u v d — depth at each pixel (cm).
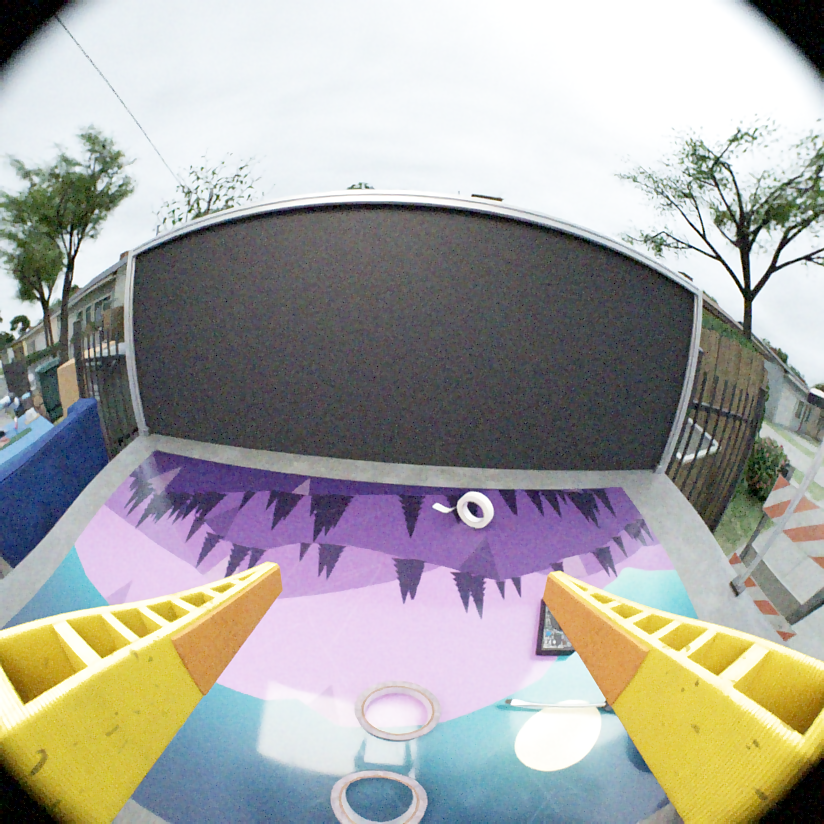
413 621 42.0
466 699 28.1
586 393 76.4
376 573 51.0
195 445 82.9
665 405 76.7
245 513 60.4
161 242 57.3
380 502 69.7
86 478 65.7
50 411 194.1
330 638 37.4
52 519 36.4
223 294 67.7
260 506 63.4
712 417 138.9
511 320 69.9
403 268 66.0
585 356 72.4
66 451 51.8
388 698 28.3
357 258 65.1
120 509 48.4
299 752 15.7
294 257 64.7
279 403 79.5
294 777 10.9
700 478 125.4
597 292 65.5
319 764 14.3
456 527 63.5
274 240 62.7
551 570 51.5
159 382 77.4
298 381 77.1
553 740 16.7
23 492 23.7
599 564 51.2
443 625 41.4
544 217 57.1
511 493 75.1
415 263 65.5
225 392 78.5
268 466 78.5
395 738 19.4
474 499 61.5
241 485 69.0
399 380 76.6
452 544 58.9
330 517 63.5
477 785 11.5
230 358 74.6
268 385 77.6
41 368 157.2
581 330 69.8
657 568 45.8
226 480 69.7
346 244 63.7
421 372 75.7
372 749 18.8
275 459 82.0
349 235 62.9
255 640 33.6
